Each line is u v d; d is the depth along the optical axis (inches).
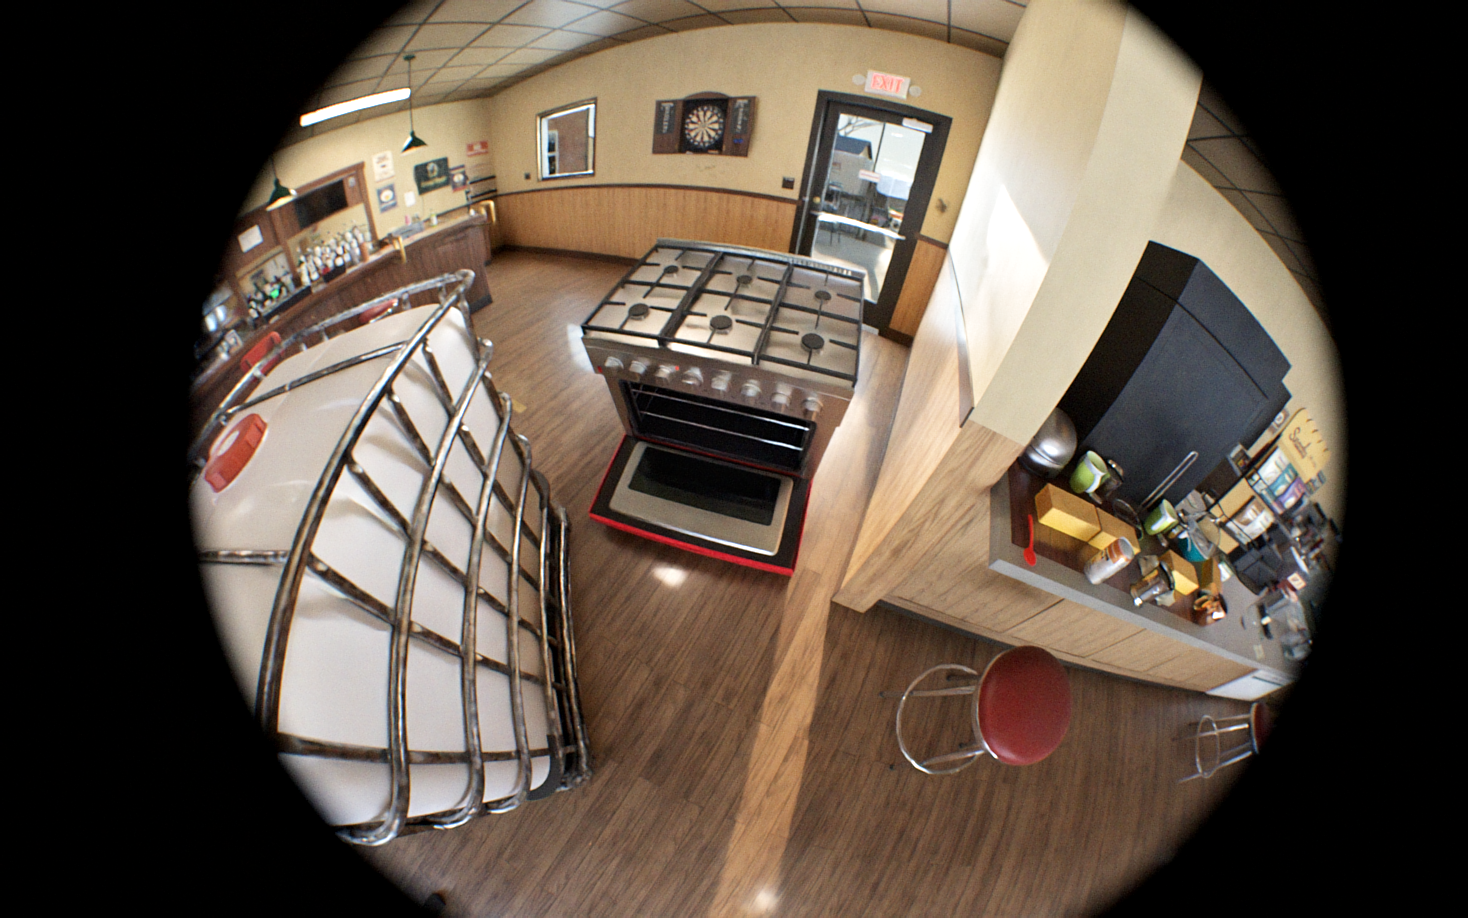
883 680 46.54
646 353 42.40
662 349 41.50
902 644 51.05
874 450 82.21
